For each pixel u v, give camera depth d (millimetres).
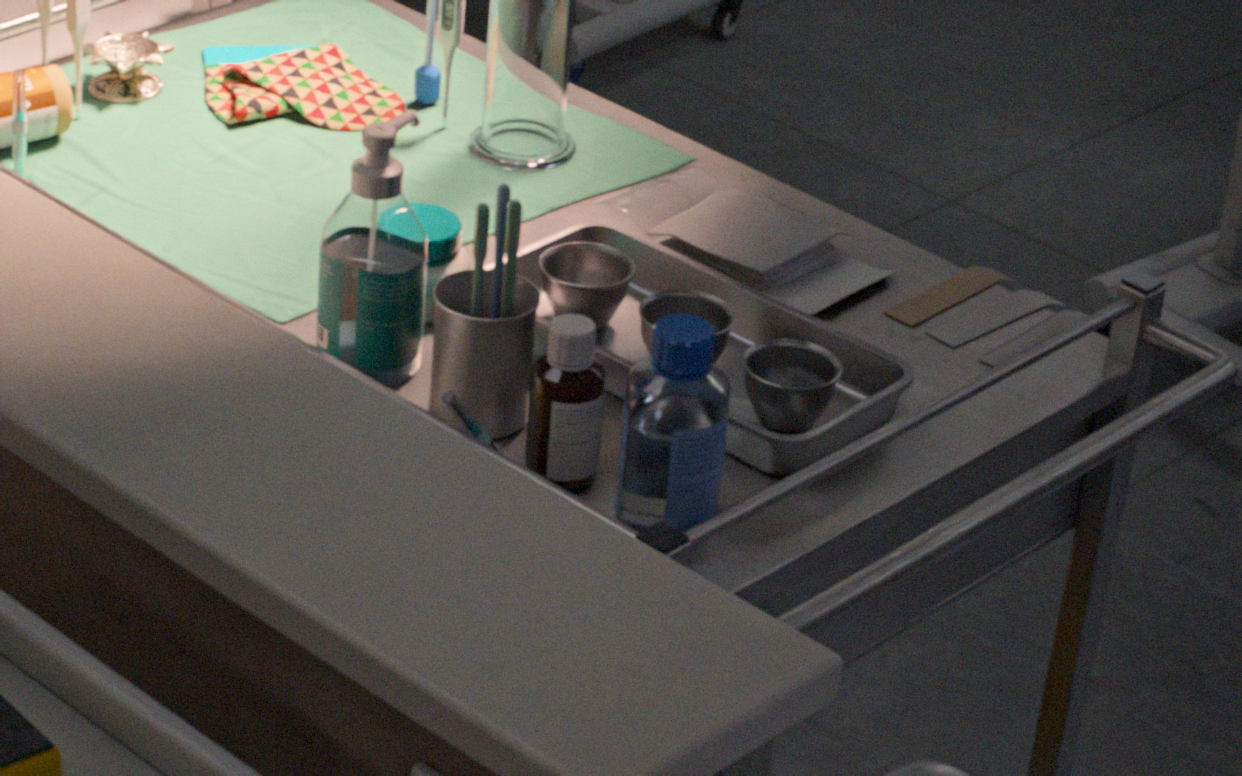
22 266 1848
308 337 2003
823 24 4777
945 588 2033
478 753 1505
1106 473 2101
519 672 1532
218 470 1670
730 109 4480
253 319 1815
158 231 2109
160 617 1719
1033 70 4695
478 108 2316
